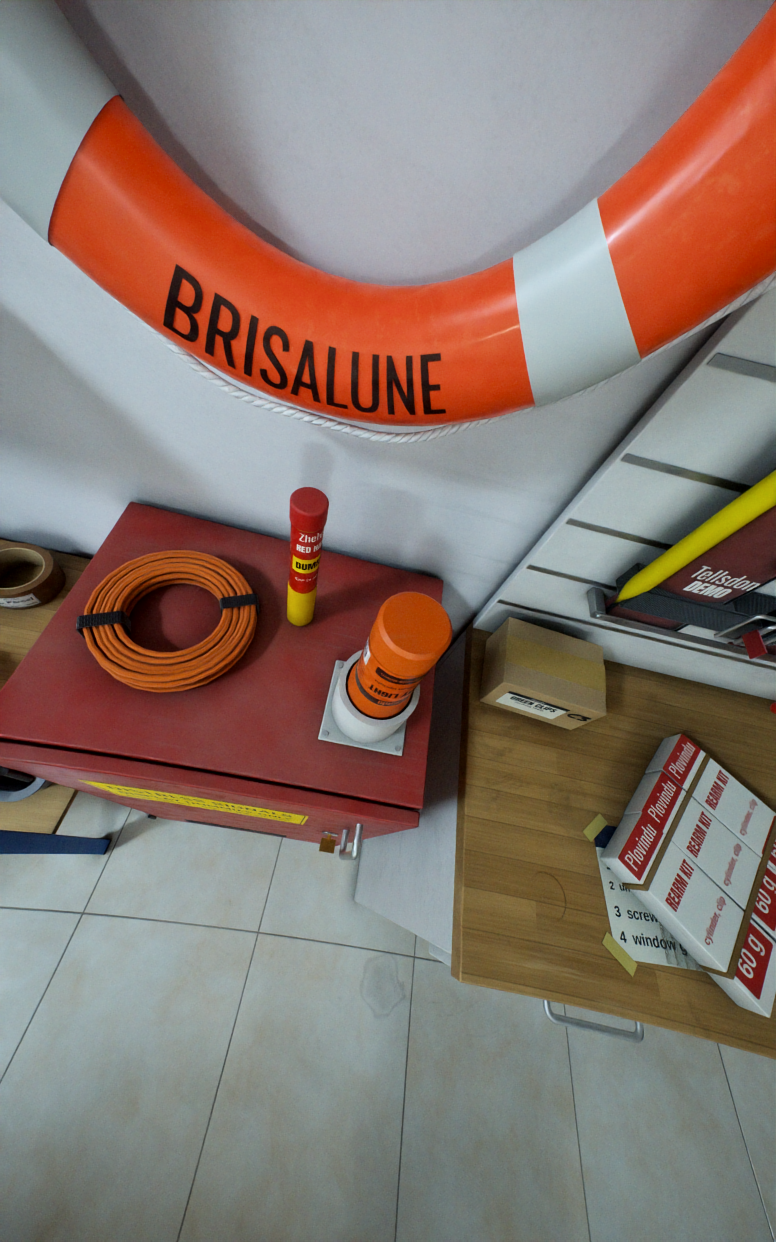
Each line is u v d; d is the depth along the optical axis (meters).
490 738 0.697
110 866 1.236
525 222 0.339
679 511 0.506
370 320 0.308
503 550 0.648
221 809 0.703
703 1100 1.283
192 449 0.572
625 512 0.517
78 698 0.511
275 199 0.350
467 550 0.660
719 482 0.466
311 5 0.282
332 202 0.346
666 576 0.532
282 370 0.333
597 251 0.260
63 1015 1.098
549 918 0.592
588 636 0.761
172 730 0.514
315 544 0.456
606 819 0.673
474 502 0.576
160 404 0.522
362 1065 1.154
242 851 1.310
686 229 0.243
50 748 0.488
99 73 0.259
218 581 0.586
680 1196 1.192
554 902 0.602
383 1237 1.052
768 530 0.463
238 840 1.321
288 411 0.400
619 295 0.266
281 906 1.266
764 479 0.425
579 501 0.515
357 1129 1.107
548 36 0.278
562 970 0.568
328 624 0.625
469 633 0.804
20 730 0.485
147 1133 1.045
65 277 0.425
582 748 0.723
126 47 0.309
